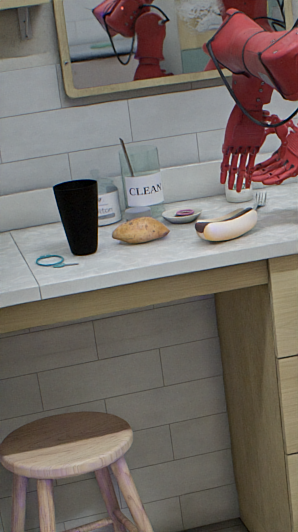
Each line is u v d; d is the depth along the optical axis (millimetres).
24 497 2732
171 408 3023
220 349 3001
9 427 2901
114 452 2561
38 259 2444
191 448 3084
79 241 2427
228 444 3114
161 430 3037
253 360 2721
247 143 2361
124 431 2639
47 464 2517
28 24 2555
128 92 2689
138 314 2901
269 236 2461
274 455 2723
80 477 3012
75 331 2865
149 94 2707
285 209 2656
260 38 2037
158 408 3012
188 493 3130
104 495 2851
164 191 2790
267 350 2592
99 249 2483
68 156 2701
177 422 3043
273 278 2461
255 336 2661
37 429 2694
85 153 2711
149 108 2719
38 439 2645
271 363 2584
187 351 2980
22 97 2616
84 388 2927
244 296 2678
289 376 2557
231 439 3096
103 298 2371
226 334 2910
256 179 2407
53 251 2503
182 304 2929
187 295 2427
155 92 2710
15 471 2544
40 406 2907
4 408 2878
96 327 2878
